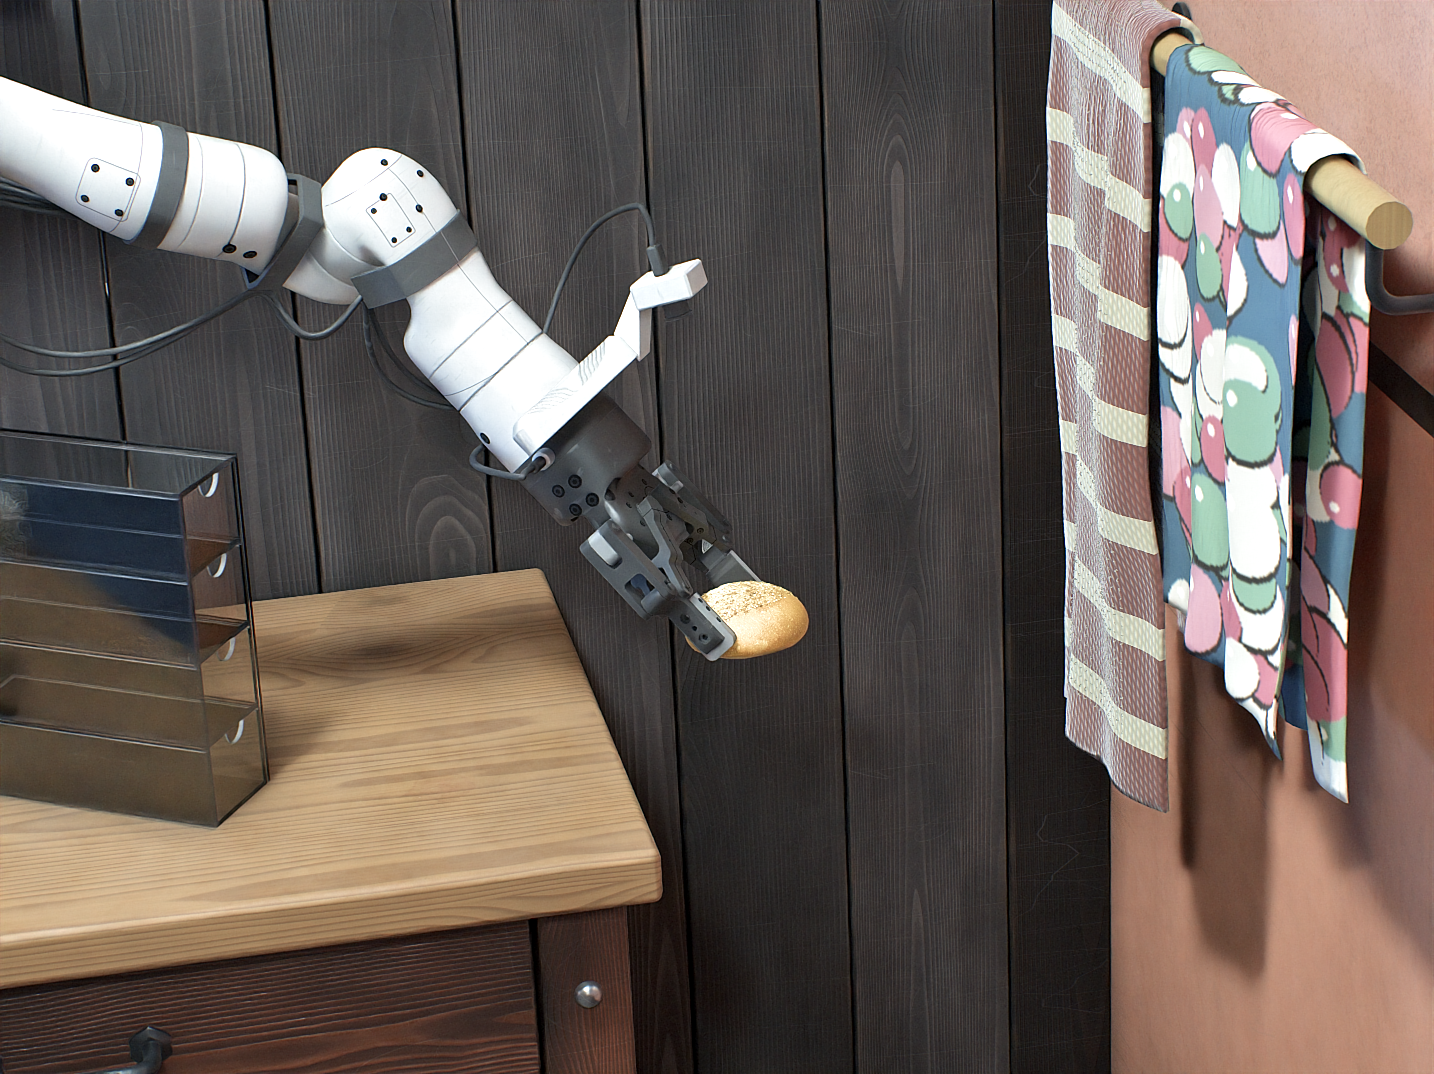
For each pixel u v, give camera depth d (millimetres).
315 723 2343
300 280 2163
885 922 2741
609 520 2123
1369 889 2184
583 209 2487
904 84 2499
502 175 2467
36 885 2150
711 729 2652
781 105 2487
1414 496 2033
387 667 2420
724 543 2218
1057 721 2705
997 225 2558
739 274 2526
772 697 2652
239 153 2107
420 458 2529
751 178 2502
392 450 2523
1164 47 2078
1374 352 2069
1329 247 1902
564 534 2573
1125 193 2149
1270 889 2377
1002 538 2645
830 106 2495
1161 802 2294
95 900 2129
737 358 2549
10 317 2435
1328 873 2257
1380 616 2110
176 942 2113
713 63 2466
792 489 2594
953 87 2507
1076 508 2323
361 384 2501
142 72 2391
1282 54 2163
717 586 2225
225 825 2212
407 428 2519
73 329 2446
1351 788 2196
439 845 2175
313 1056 2187
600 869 2150
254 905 2117
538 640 2450
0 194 2113
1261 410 1964
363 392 2503
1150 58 2095
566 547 2577
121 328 2452
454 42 2427
